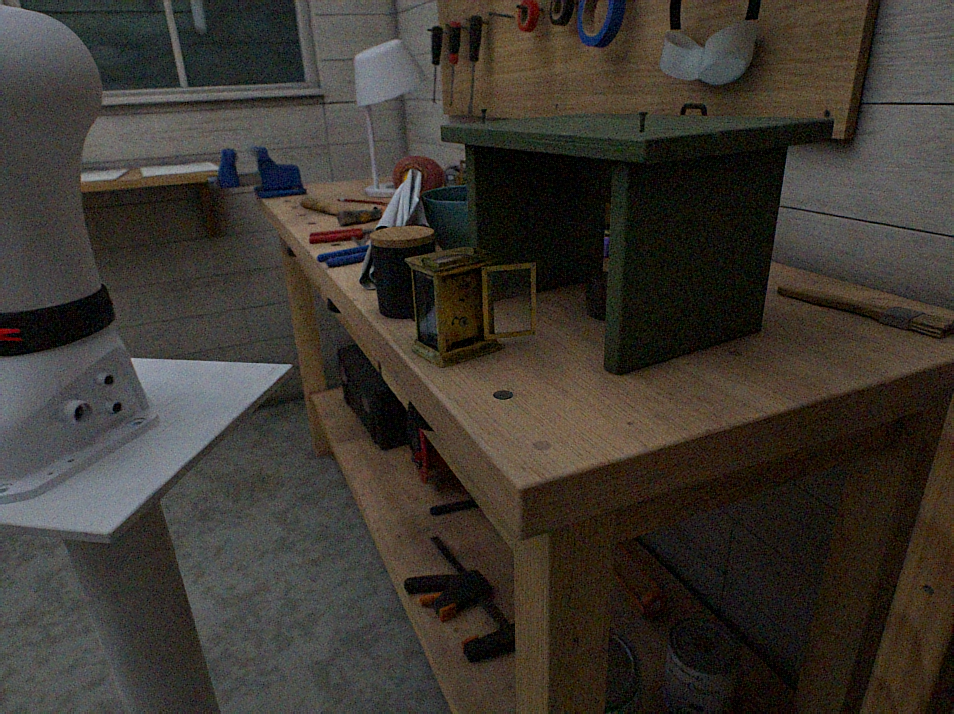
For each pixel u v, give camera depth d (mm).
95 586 725
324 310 2586
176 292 2342
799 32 841
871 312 729
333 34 2246
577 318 779
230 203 2307
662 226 587
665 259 603
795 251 938
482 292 666
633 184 554
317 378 2137
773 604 1121
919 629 432
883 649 461
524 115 1548
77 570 725
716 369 628
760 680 1061
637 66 1143
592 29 1183
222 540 1850
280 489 2075
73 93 519
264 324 2510
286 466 2201
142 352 2369
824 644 893
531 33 1447
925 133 743
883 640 460
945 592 410
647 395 584
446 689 1132
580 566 568
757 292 687
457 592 1243
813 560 1019
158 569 755
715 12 961
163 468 600
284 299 2506
